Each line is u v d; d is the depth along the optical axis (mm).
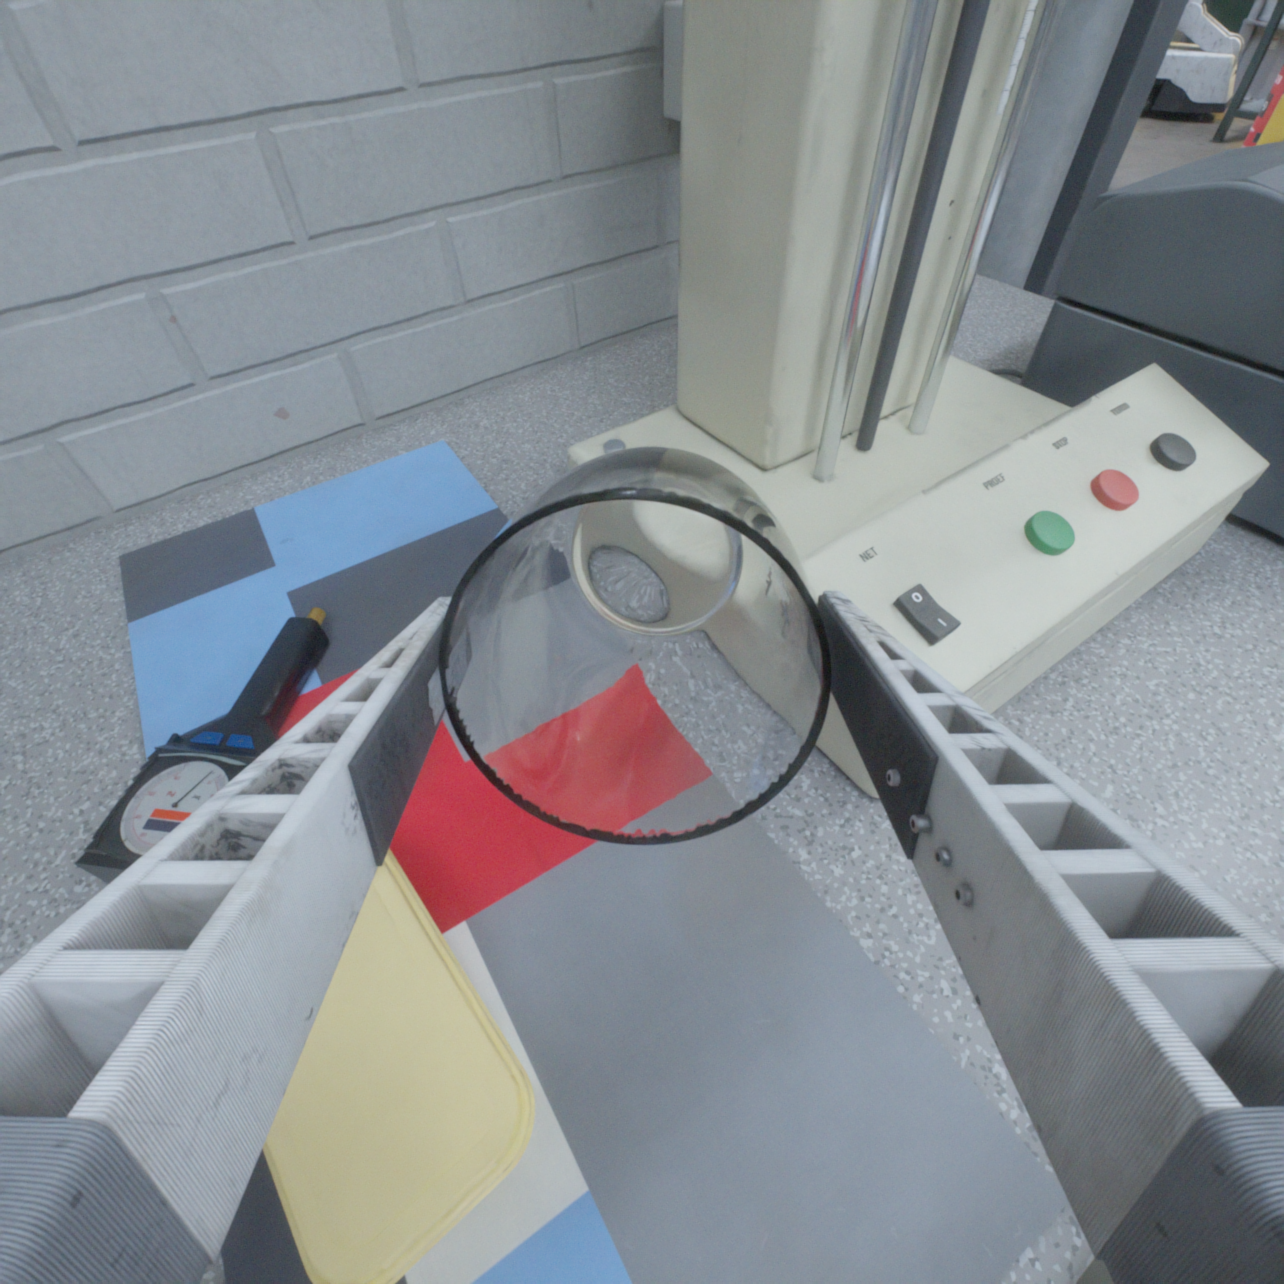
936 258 381
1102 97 746
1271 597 416
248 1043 67
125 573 468
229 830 83
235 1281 220
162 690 395
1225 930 64
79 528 507
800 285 334
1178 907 68
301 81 424
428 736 125
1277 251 380
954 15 286
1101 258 453
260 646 416
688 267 388
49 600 457
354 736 97
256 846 85
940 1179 232
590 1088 254
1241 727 354
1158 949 61
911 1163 236
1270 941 62
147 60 379
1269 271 387
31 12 342
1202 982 60
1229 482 373
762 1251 221
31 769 364
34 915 309
